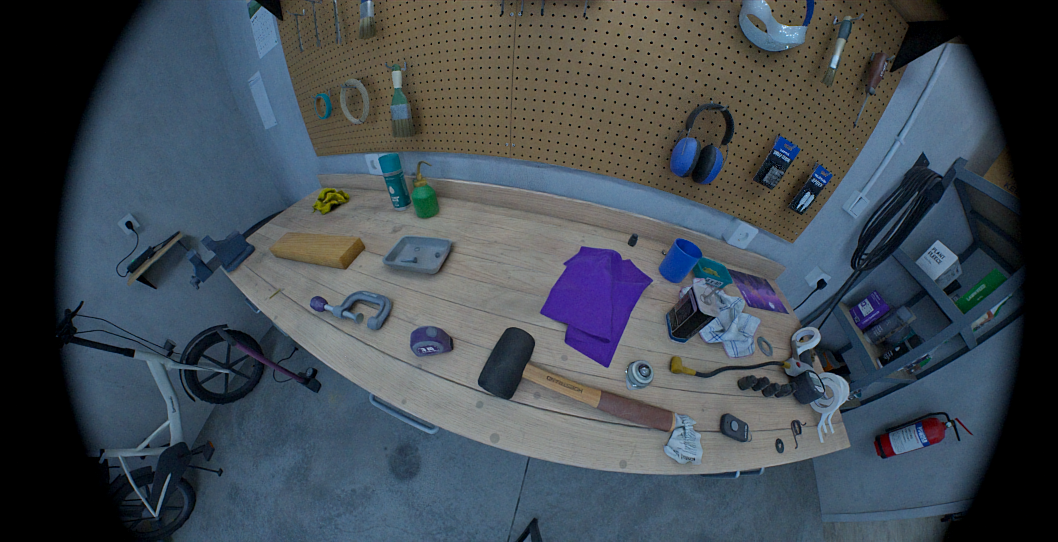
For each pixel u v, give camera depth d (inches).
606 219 24.16
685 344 14.54
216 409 18.97
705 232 23.27
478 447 33.72
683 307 13.89
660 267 20.11
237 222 26.57
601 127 17.76
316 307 12.09
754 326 15.09
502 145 21.19
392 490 25.07
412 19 11.71
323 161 27.21
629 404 10.32
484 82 16.48
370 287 15.31
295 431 25.91
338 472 24.08
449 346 12.27
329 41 12.09
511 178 24.89
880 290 15.43
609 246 22.45
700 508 25.13
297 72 14.29
